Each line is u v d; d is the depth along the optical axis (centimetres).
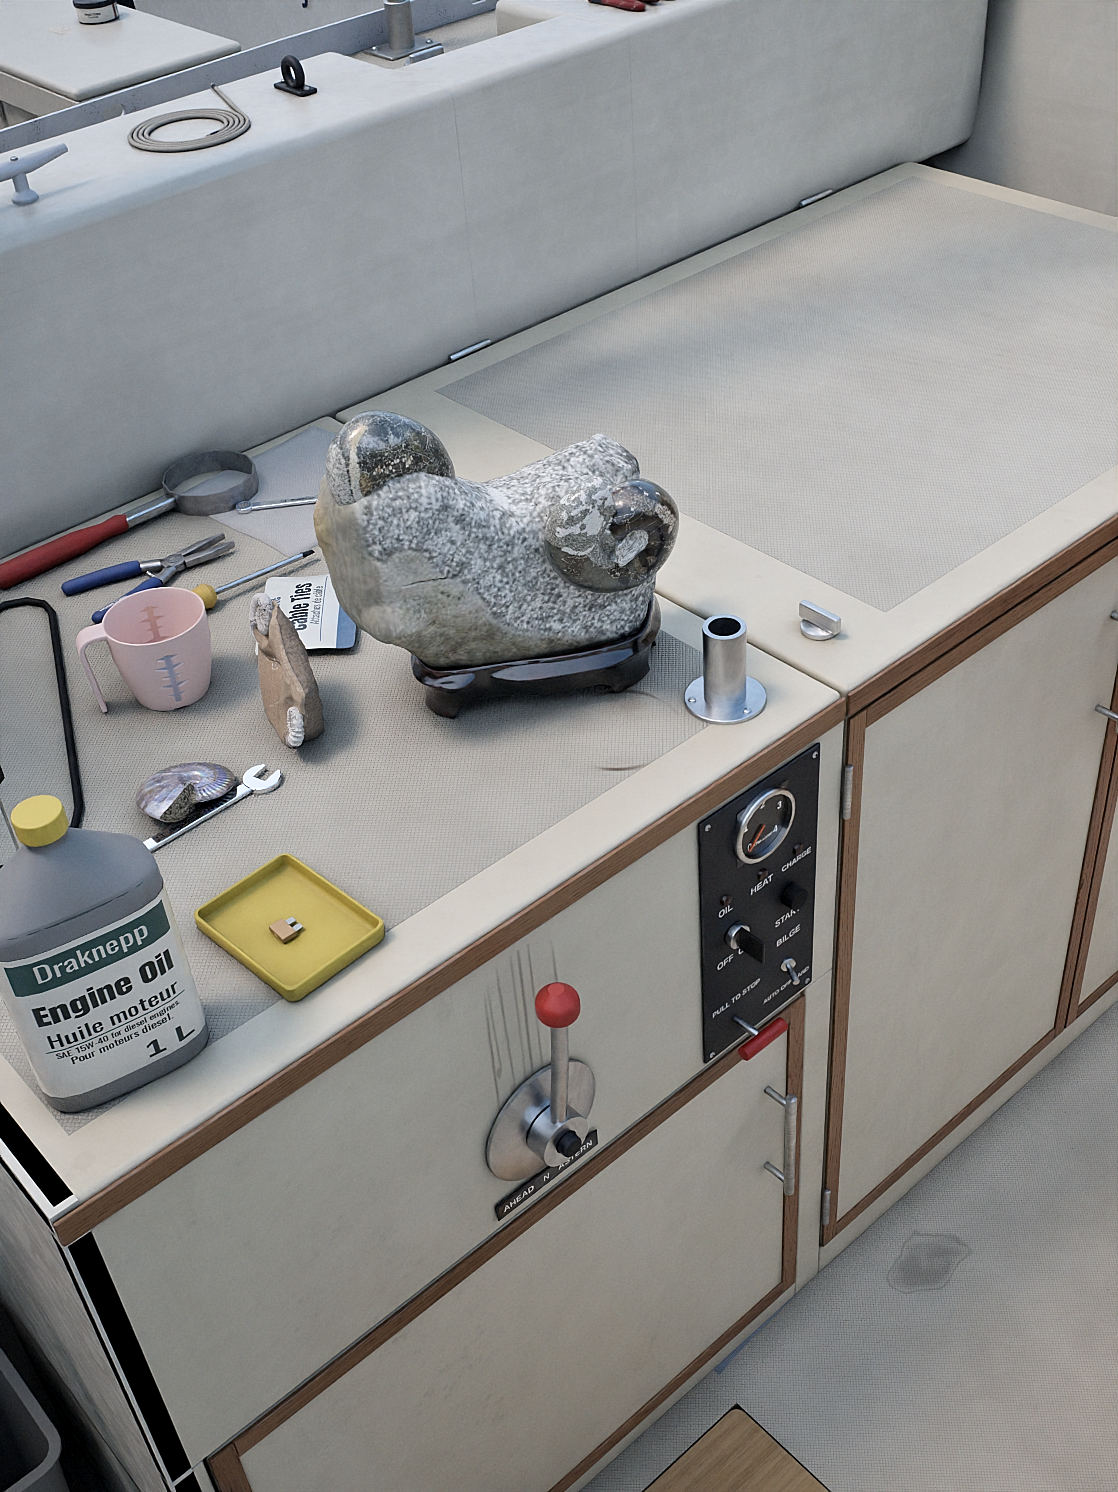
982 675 153.4
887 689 141.9
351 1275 127.1
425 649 132.5
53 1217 102.2
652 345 192.0
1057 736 170.6
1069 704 169.1
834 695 137.8
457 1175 131.0
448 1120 126.7
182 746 138.6
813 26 209.1
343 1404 134.6
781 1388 181.2
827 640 143.8
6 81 419.8
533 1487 165.8
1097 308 191.2
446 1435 148.7
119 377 165.2
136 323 163.8
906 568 151.7
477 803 130.0
